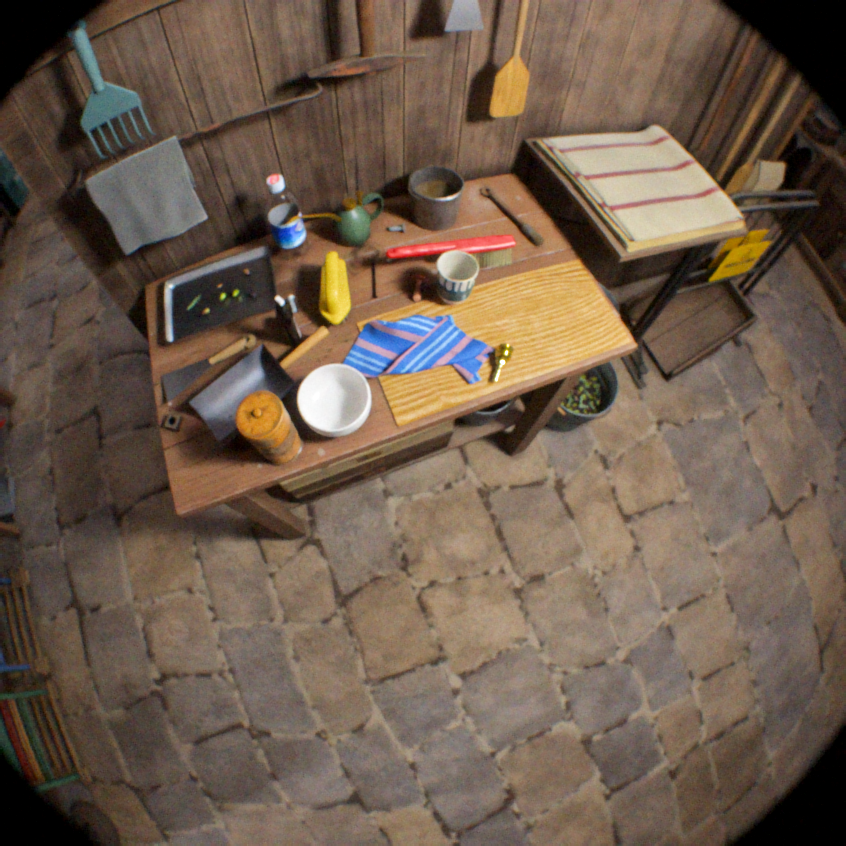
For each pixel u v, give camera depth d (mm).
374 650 1468
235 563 1557
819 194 1822
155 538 1573
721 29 677
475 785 1283
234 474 813
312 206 1002
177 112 624
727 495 1660
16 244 2178
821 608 1455
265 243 1003
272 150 808
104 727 1276
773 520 1617
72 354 1853
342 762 1314
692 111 1000
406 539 1606
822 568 1525
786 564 1544
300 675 1428
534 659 1457
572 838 1173
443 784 1286
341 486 1432
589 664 1443
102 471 1658
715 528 1613
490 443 1729
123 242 752
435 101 829
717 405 1809
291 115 746
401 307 940
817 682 1322
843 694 1267
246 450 829
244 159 799
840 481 1678
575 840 1168
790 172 2176
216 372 884
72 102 480
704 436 1753
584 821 1201
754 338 1951
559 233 1028
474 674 1442
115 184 620
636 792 1234
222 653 1441
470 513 1640
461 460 1706
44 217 2252
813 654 1377
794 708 1289
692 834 1115
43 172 562
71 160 583
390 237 1008
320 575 1553
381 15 591
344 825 1211
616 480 1685
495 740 1350
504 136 984
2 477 1622
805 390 1857
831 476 1686
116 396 1777
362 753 1329
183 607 1490
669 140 981
